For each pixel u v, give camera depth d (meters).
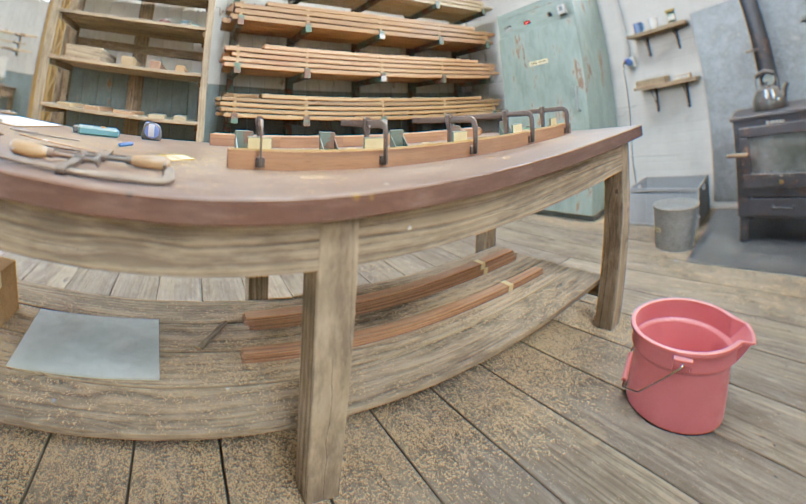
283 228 0.480
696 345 0.281
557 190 0.675
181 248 0.423
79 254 0.368
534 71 2.410
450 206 0.577
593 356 0.498
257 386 0.505
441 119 0.977
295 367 0.588
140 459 0.306
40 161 0.448
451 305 0.812
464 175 0.571
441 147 0.803
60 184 0.362
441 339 0.661
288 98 2.519
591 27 2.166
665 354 0.271
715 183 1.064
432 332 0.705
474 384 0.561
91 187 0.378
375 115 2.781
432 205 0.517
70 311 0.654
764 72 0.777
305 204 0.459
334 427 0.343
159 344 0.619
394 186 0.529
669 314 0.391
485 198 0.605
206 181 0.533
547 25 2.350
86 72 2.591
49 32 2.065
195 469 0.311
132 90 2.677
